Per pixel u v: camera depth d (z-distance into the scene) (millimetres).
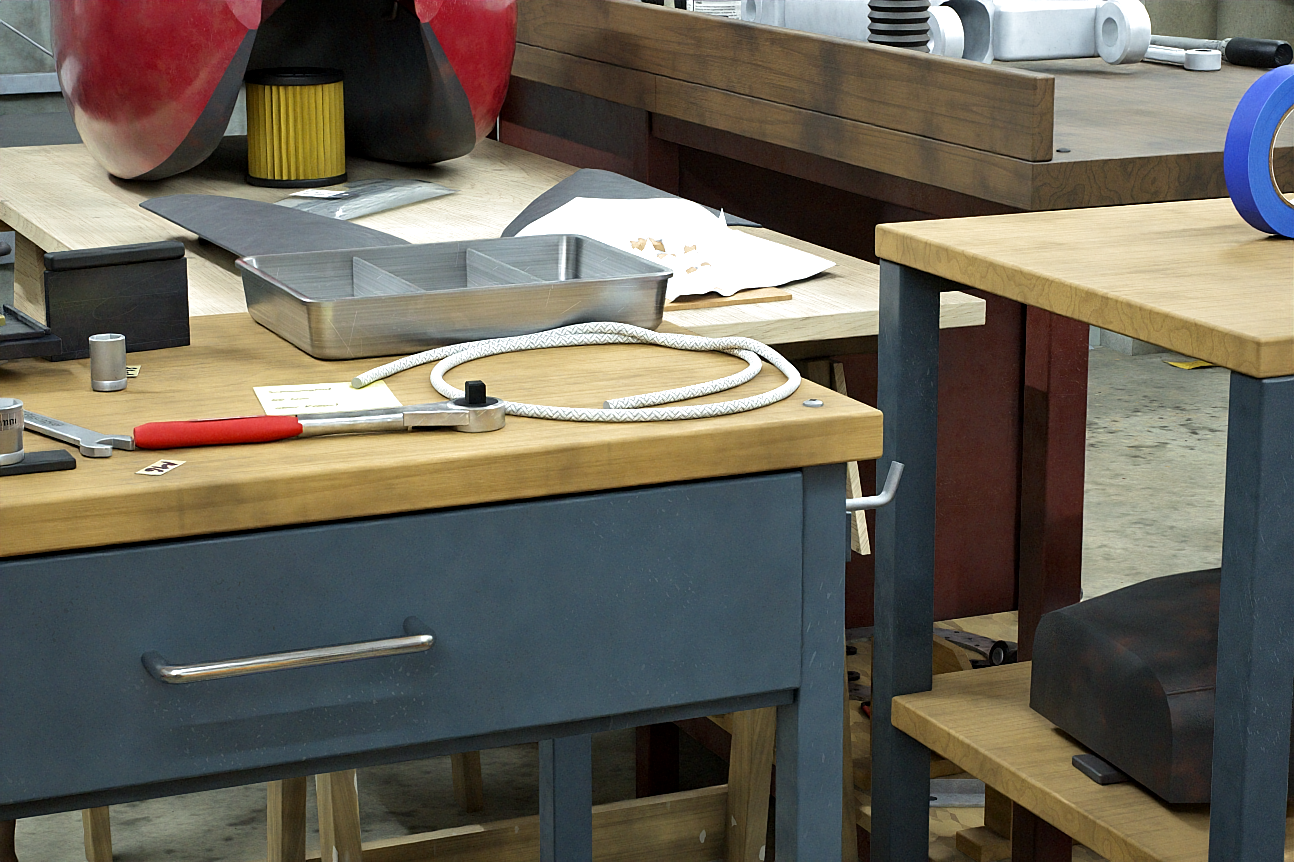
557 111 3401
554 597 1507
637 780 3264
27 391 1618
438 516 1470
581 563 1509
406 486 1454
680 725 3145
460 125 2862
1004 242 1998
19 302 3143
